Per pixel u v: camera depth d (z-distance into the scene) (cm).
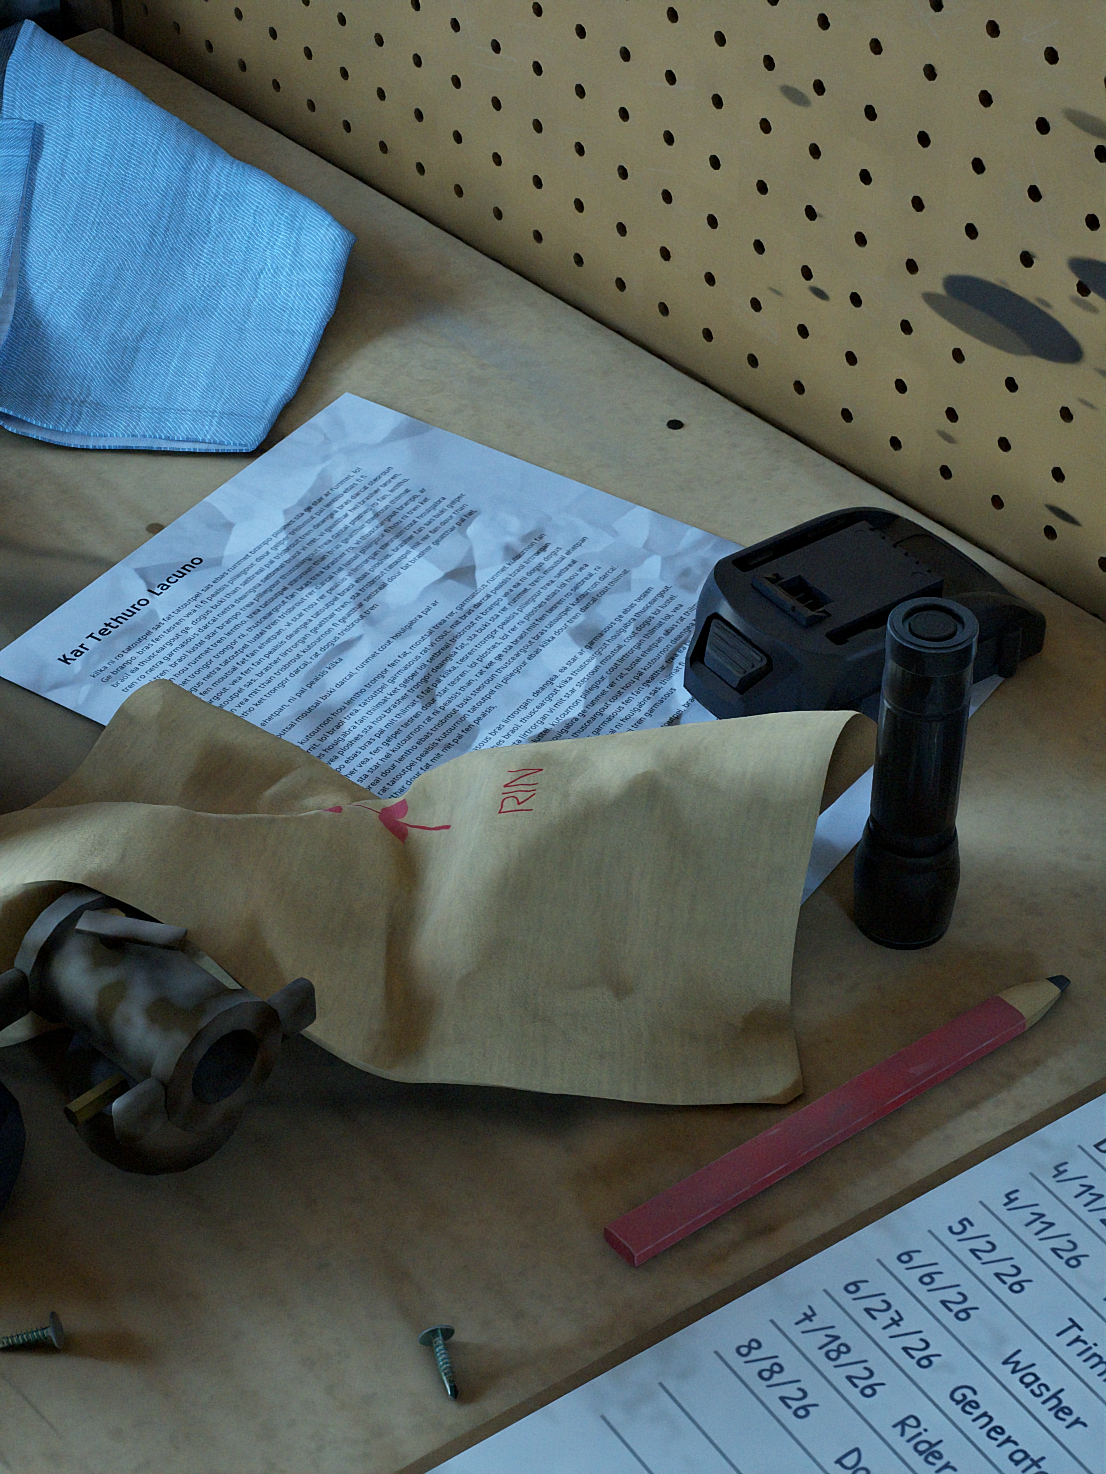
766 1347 79.1
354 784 94.5
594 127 115.8
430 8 120.7
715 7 107.4
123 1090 81.1
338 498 109.9
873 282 107.2
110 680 101.5
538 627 103.8
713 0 107.3
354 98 127.8
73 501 110.1
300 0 127.7
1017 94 97.8
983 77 98.6
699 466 111.9
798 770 88.8
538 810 88.9
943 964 91.1
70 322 118.0
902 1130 85.7
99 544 108.0
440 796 92.6
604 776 89.4
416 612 104.5
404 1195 83.8
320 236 121.1
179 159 125.7
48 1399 78.2
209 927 83.7
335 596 105.2
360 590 105.5
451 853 89.9
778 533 108.6
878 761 88.0
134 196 124.5
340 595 105.3
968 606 98.9
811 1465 76.1
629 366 117.3
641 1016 87.4
